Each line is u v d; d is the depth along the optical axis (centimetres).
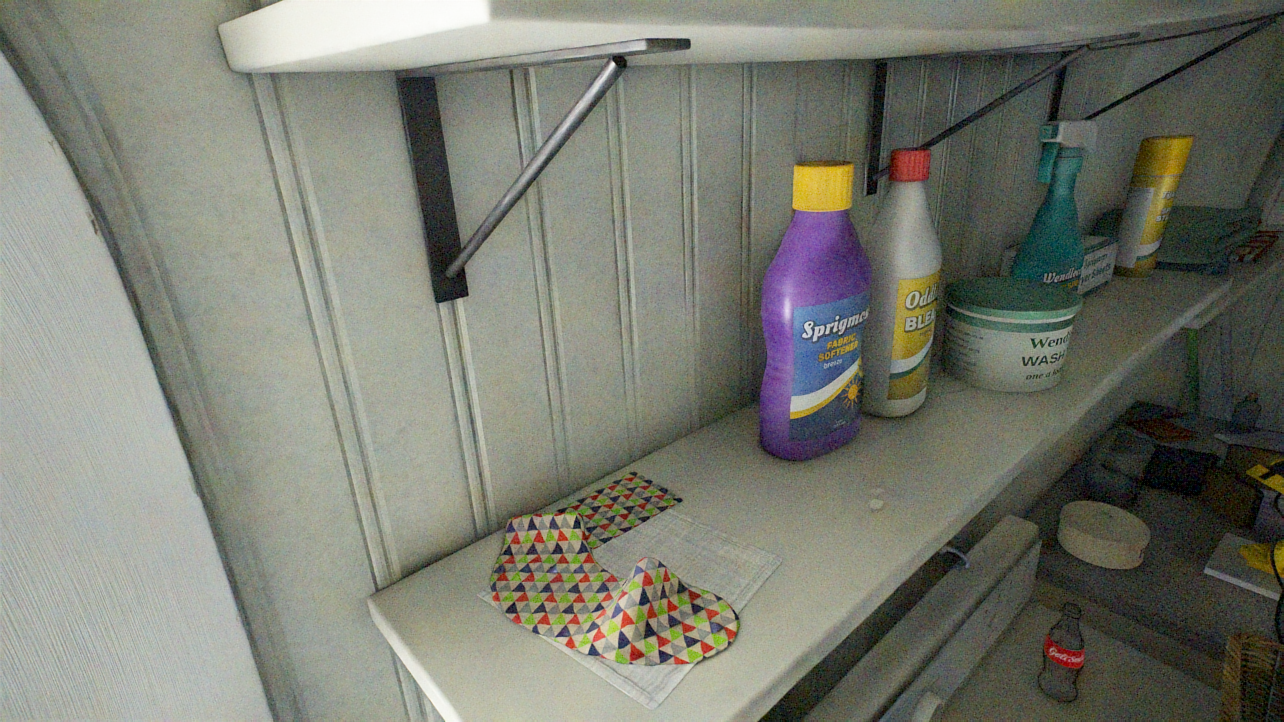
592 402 58.7
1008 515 130.2
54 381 33.0
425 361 47.1
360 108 40.4
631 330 59.7
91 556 35.7
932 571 126.7
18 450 33.0
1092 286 102.9
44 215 31.4
